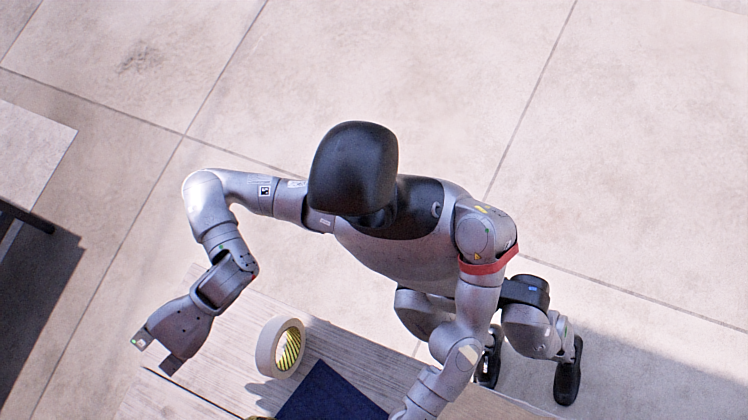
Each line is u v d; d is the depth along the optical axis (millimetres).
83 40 2869
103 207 2519
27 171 2636
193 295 1007
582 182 2301
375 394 1260
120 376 2251
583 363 2079
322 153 912
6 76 2865
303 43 2677
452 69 2536
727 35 2442
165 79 2710
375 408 1246
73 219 2519
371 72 2579
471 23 2603
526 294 1439
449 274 1135
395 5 2685
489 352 2070
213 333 1345
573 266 2197
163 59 2753
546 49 2515
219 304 1016
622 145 2333
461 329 1091
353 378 1276
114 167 2582
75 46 2863
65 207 2545
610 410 2018
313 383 1277
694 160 2279
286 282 2303
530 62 2503
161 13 2855
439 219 1066
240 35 2740
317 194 907
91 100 2729
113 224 2484
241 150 2527
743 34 2435
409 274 1132
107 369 2267
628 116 2371
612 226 2230
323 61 2629
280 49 2682
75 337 2329
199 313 1015
